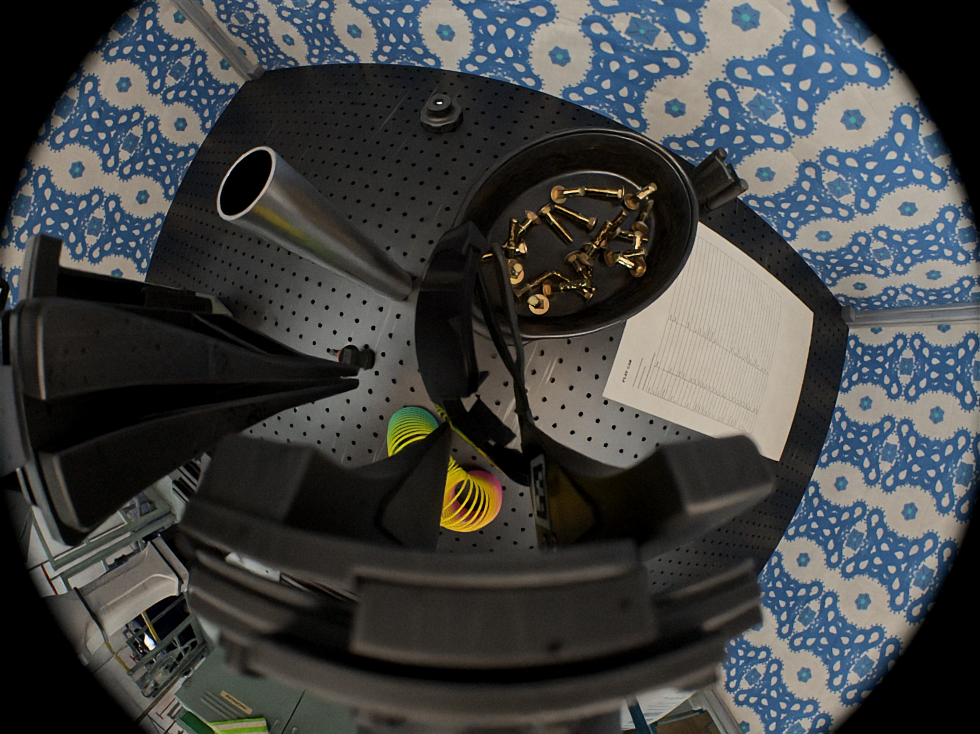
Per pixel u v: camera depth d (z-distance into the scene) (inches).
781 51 3.23
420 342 5.23
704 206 12.72
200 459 12.76
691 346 13.32
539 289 12.94
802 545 11.55
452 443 13.58
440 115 11.96
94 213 6.22
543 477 3.83
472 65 12.00
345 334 13.41
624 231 12.20
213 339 2.49
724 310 13.23
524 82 12.44
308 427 13.61
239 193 3.97
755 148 8.82
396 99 12.85
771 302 13.17
